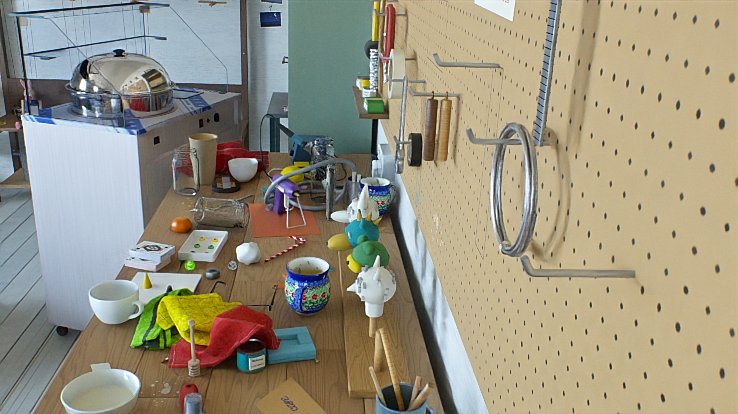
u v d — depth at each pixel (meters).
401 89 1.575
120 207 2.705
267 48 4.774
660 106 0.466
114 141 2.616
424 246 1.585
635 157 0.501
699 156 0.418
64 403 1.094
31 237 4.066
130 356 1.317
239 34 4.729
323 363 1.320
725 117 0.393
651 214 0.476
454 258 1.130
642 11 0.494
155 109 2.791
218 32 4.715
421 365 1.327
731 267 0.385
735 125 0.383
